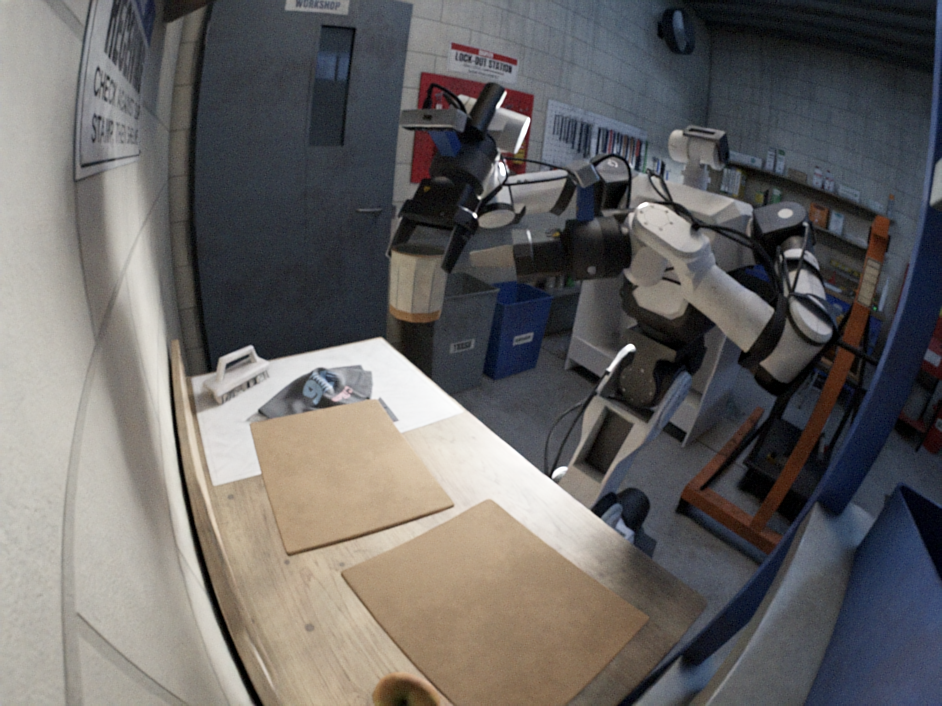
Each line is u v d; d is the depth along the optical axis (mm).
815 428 1132
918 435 2141
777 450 1683
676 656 369
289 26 1379
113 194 283
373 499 470
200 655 184
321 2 1397
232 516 548
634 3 2504
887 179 2224
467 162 572
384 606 340
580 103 2616
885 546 132
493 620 338
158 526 250
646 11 2613
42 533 69
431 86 512
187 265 1615
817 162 2841
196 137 1372
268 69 1427
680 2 2810
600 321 2857
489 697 259
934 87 118
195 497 452
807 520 233
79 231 175
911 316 170
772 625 152
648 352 850
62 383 128
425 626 325
